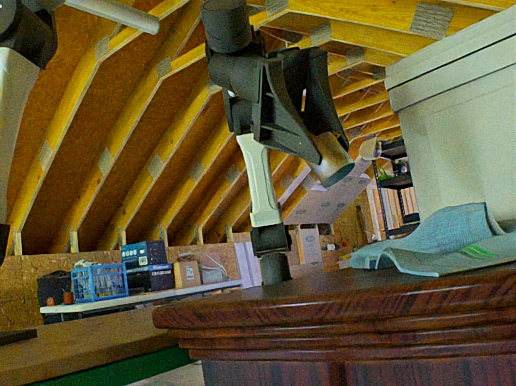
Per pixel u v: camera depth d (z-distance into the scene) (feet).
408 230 13.702
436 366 0.903
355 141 23.565
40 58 1.633
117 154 12.960
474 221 1.347
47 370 1.083
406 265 1.192
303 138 1.580
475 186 1.861
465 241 1.406
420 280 0.890
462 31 1.879
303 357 1.085
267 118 1.649
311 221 26.307
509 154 1.742
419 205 2.083
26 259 12.685
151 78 12.071
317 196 24.121
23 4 1.513
